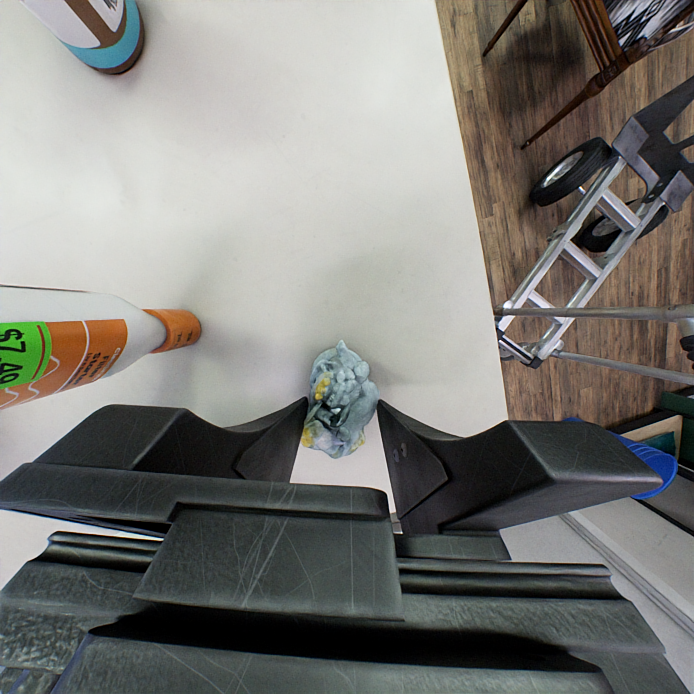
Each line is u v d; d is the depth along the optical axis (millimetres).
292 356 157
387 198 136
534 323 1096
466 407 173
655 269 1061
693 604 772
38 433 161
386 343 158
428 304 153
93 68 112
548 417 1229
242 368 157
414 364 162
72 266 136
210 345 152
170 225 134
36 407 156
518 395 1186
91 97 117
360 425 135
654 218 768
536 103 876
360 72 120
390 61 120
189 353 153
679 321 355
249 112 122
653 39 513
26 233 130
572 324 1107
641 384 1212
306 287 146
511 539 1208
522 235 996
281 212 135
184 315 136
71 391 155
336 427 129
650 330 1137
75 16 91
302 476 180
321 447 138
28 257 134
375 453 178
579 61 848
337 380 123
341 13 114
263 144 126
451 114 127
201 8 110
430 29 117
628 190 970
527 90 864
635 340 1146
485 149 908
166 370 155
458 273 149
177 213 132
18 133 119
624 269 1054
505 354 1045
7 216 128
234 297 146
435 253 145
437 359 162
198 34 113
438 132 129
